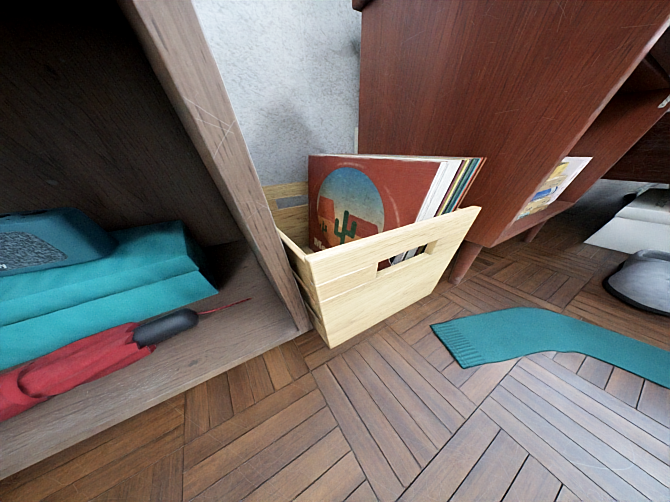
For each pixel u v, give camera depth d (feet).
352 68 1.279
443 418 0.710
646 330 1.008
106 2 0.604
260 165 1.365
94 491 0.579
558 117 0.643
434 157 0.791
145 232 1.011
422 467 0.604
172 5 0.196
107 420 0.543
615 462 0.603
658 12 0.455
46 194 0.917
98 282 0.671
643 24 0.474
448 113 0.893
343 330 0.880
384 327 1.066
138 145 0.967
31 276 0.678
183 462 0.629
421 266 0.872
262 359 0.924
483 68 0.733
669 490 0.553
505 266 1.548
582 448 0.634
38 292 0.600
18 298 0.581
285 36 1.031
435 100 0.912
